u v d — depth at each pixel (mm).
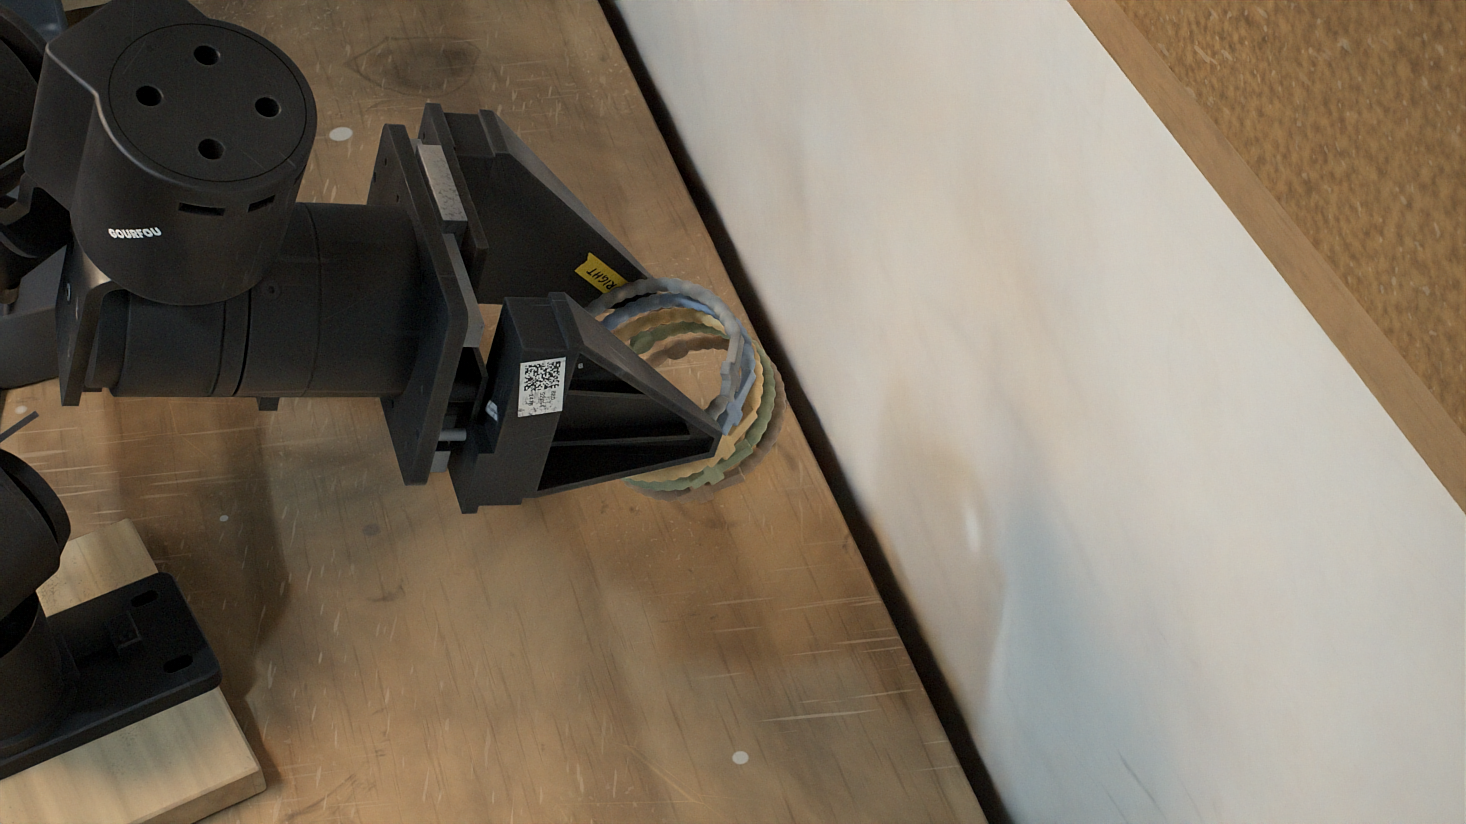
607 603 1024
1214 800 720
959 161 834
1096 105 689
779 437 1105
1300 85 487
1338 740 617
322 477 1092
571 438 692
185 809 926
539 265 744
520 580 1036
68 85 569
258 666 1001
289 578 1041
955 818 927
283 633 1015
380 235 660
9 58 647
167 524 1071
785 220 1131
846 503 1137
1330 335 500
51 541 874
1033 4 722
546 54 1371
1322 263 496
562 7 1411
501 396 654
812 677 987
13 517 860
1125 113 668
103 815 918
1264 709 663
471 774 951
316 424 1122
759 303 1236
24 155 627
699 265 1210
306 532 1064
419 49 1380
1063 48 705
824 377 1123
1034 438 819
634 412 700
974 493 910
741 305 1184
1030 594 866
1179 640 720
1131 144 668
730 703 977
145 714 955
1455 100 426
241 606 1029
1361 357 488
